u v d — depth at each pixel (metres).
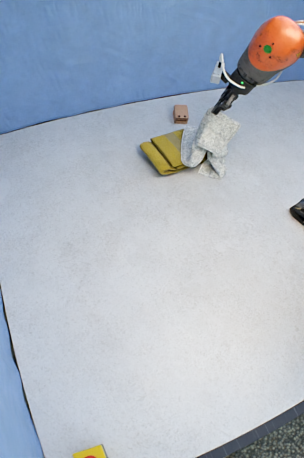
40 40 1.016
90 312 0.873
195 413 0.741
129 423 0.719
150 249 0.995
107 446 0.683
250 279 0.959
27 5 0.896
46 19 0.961
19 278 0.911
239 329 0.871
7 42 0.967
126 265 0.960
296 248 1.031
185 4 1.102
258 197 1.141
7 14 0.891
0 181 1.111
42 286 0.904
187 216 1.073
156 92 1.413
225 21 1.222
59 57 1.097
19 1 0.875
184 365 0.809
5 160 1.170
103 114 1.348
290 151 1.298
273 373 0.804
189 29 1.203
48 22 0.972
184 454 0.683
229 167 1.214
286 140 1.337
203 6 1.135
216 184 1.161
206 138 1.046
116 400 0.748
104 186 1.123
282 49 0.706
